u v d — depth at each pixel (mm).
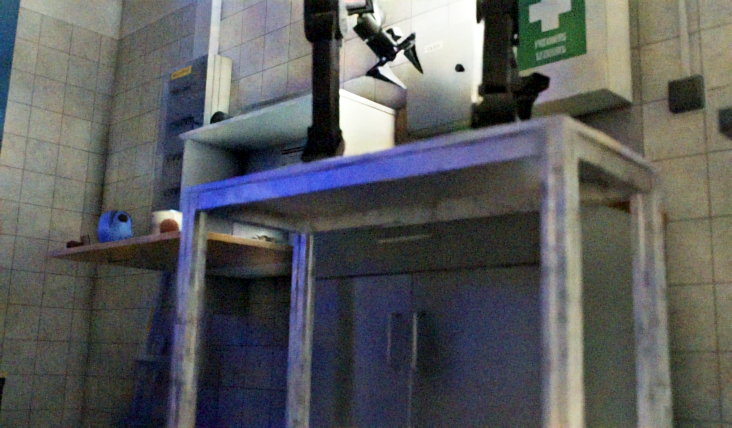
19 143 3533
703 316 1751
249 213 1733
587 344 1505
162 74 3599
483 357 1584
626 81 1947
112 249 2195
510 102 1381
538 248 1539
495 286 1593
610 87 1875
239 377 2847
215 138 2839
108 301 3593
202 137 2831
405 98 2506
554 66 1970
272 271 2617
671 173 1859
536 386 1490
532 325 1519
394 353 1748
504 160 1149
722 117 1151
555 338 1052
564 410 1018
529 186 1476
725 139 1784
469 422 1581
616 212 1663
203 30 3332
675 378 1771
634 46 1982
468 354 1611
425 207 1641
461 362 1619
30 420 3421
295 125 2650
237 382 2850
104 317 3594
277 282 2789
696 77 1831
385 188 1531
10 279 3433
